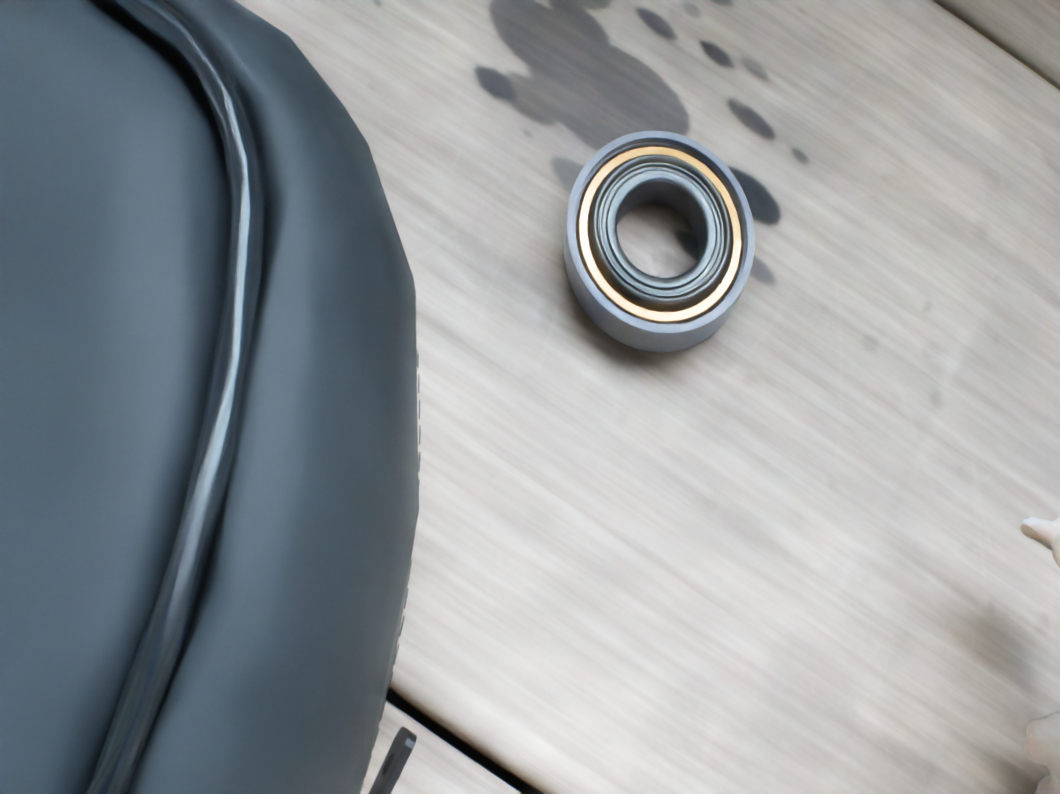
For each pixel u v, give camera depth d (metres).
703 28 0.182
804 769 0.150
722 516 0.158
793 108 0.180
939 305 0.173
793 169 0.176
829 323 0.169
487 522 0.153
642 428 0.160
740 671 0.152
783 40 0.184
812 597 0.157
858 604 0.157
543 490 0.155
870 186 0.178
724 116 0.177
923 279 0.174
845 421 0.165
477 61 0.174
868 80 0.184
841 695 0.153
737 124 0.177
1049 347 0.174
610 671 0.150
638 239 0.169
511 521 0.154
